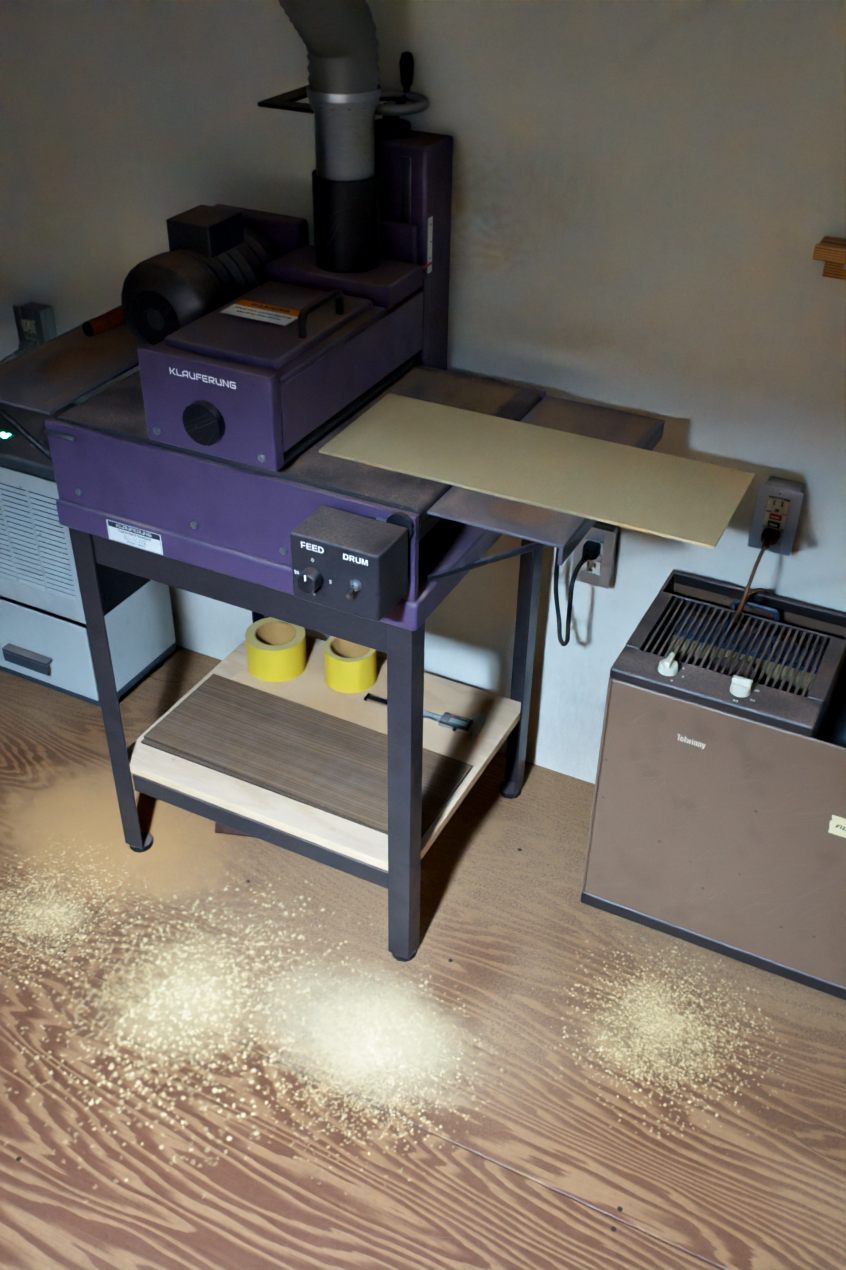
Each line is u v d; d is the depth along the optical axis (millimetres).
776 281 1766
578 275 1900
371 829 2022
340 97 1644
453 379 1899
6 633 2566
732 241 1765
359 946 2099
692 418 1937
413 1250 1668
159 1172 1756
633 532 2097
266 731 2213
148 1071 1892
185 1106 1843
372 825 2022
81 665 2504
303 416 1625
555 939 2117
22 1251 1660
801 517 1941
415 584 1613
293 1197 1728
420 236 1850
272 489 1638
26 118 2227
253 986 2025
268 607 1773
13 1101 1847
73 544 1894
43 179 2283
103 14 2042
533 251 1913
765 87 1639
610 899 2085
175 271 1726
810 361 1804
